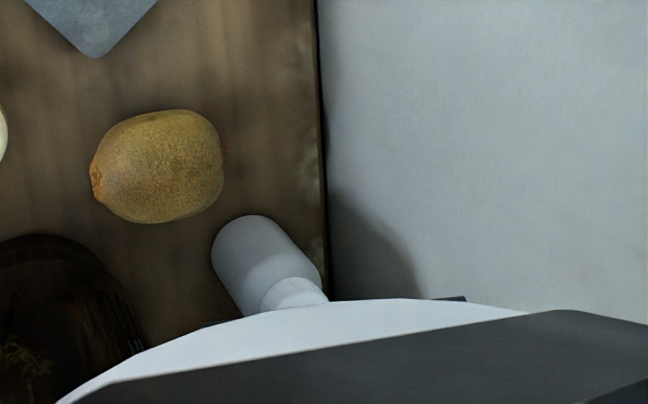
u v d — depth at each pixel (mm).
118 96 384
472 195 299
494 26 266
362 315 71
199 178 366
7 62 363
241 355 67
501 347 53
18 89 368
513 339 56
